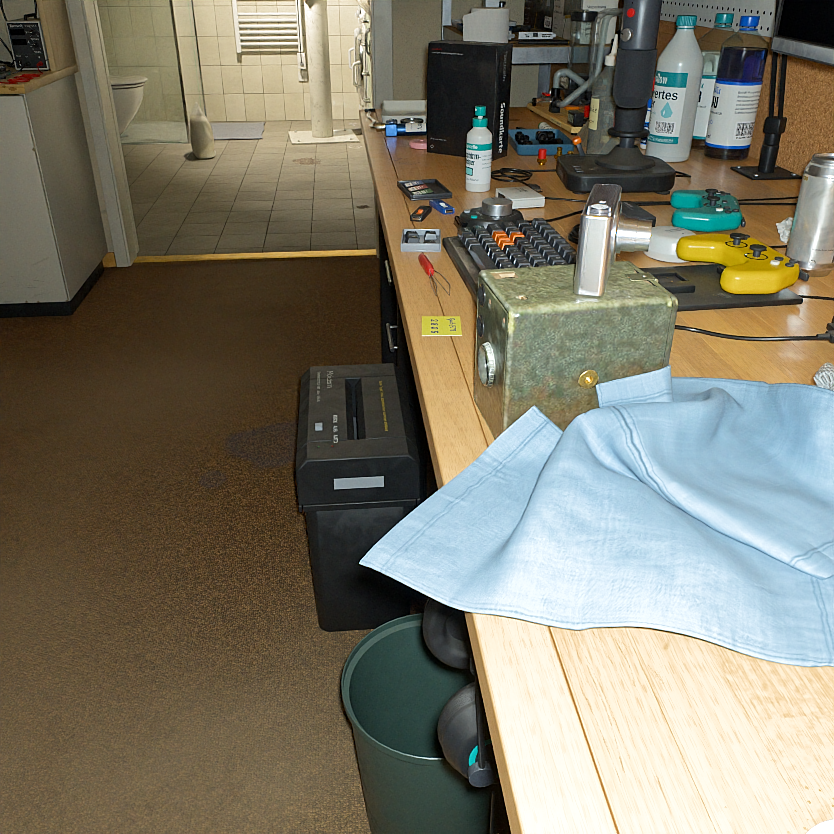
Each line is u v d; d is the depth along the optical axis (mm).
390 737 1186
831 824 305
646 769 369
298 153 5259
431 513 538
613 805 353
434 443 626
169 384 2346
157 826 1139
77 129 2903
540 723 392
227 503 1826
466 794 980
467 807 997
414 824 1011
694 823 346
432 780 954
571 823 346
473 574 482
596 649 434
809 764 372
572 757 375
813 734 386
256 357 2509
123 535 1723
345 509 1322
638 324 573
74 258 2804
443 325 826
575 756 375
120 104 4981
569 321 562
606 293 578
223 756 1240
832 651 429
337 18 6072
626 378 586
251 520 1769
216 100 6264
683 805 353
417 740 1216
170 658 1416
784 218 1179
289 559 1653
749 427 637
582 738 384
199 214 3961
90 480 1908
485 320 617
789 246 959
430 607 744
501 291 582
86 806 1166
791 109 1445
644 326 575
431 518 533
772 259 870
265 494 1857
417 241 1061
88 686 1361
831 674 419
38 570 1623
